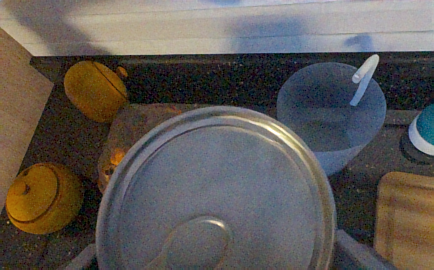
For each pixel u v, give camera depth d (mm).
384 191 410
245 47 462
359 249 92
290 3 371
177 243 90
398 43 409
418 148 435
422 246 376
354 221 419
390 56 431
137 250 87
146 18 426
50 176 459
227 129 97
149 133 87
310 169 103
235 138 98
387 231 390
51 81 630
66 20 454
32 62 577
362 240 407
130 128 444
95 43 507
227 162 96
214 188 94
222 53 483
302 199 101
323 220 102
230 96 540
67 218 466
